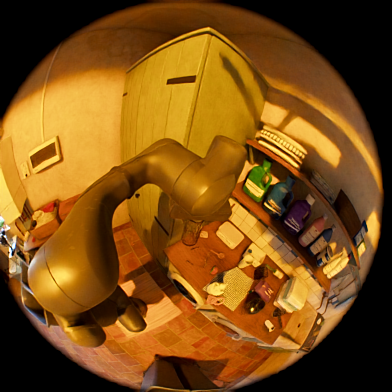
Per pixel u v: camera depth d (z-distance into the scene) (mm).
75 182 907
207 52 163
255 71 279
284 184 512
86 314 81
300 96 264
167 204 601
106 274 94
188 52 183
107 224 144
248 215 919
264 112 542
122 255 1475
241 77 288
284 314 335
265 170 586
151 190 704
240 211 973
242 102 399
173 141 234
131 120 667
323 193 292
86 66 240
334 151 229
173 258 758
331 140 222
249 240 946
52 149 500
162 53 244
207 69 217
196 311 1052
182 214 388
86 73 306
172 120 381
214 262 772
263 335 256
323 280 216
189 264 742
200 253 815
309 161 424
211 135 432
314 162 394
